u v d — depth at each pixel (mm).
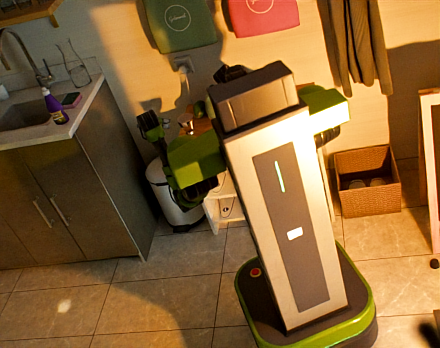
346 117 1567
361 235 2506
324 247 1707
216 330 2311
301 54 2413
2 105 2603
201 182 1681
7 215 2608
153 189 2757
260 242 1613
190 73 2494
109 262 2837
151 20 2307
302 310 1852
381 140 2671
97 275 2784
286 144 1433
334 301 1878
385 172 2758
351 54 2207
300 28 2332
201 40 2334
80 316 2592
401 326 2088
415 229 2446
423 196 2496
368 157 2712
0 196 2524
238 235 2730
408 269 2286
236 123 1373
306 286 1786
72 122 2255
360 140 2685
